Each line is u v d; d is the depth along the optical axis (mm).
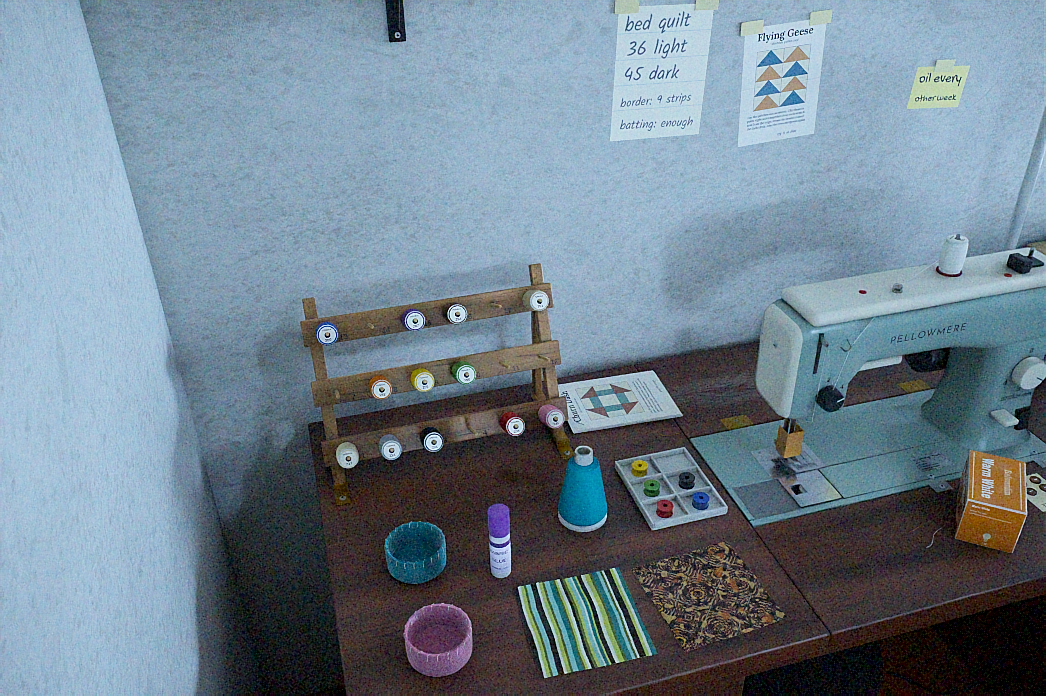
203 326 1159
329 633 1510
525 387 1330
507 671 901
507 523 969
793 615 955
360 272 1182
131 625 706
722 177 1265
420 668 893
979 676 1644
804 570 1010
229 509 1319
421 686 888
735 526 1072
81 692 557
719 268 1347
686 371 1358
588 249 1264
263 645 1481
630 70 1142
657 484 1116
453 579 1008
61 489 587
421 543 1052
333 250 1155
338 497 1126
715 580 998
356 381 1134
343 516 1099
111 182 937
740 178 1275
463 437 1177
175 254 1099
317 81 1041
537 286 1180
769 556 1029
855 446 1196
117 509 726
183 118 1021
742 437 1217
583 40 1106
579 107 1150
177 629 880
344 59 1037
